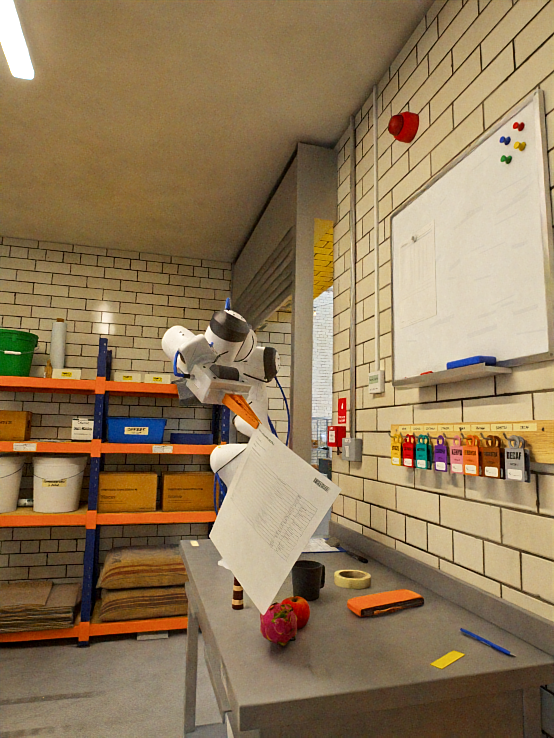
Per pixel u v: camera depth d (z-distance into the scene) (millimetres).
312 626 1059
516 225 1112
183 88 1947
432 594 1291
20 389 3360
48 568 3324
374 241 1826
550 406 1006
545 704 969
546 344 1010
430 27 1542
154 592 3041
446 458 1278
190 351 1047
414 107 1614
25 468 3361
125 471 3349
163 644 2925
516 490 1084
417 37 1618
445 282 1370
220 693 968
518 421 1063
